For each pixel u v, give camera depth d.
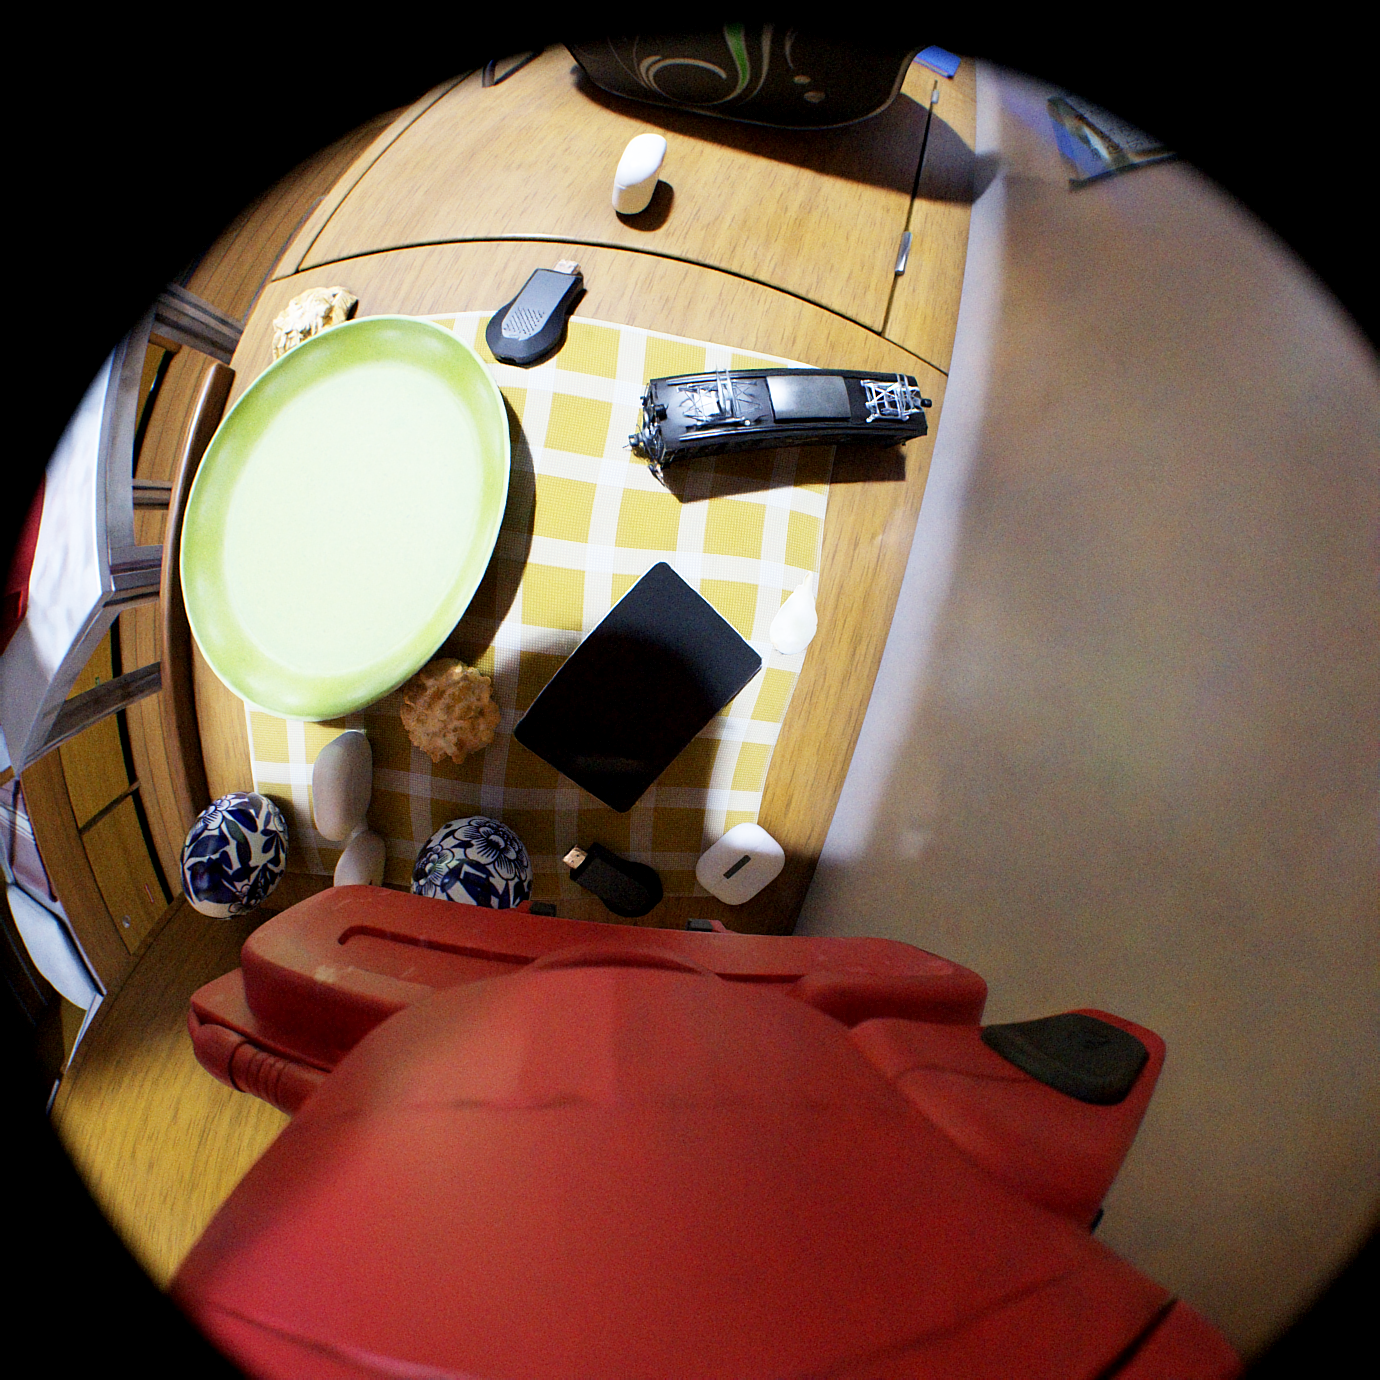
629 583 0.208
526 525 0.179
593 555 0.196
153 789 0.533
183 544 0.079
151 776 0.520
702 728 0.245
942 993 0.088
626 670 0.219
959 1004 0.088
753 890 0.287
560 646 0.210
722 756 0.265
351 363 0.095
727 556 0.216
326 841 0.202
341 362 0.091
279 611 0.140
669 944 0.124
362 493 0.136
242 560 0.117
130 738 0.442
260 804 0.155
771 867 0.284
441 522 0.159
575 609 0.205
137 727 0.451
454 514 0.160
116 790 0.382
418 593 0.169
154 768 0.521
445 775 0.216
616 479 0.182
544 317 0.121
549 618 0.203
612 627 0.207
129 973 0.087
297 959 0.056
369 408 0.115
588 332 0.139
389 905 0.101
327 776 0.153
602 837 0.263
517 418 0.152
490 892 0.176
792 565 0.228
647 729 0.236
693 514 0.201
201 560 0.095
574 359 0.145
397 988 0.063
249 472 0.096
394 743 0.199
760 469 0.199
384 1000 0.059
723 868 0.273
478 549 0.164
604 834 0.263
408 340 0.099
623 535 0.196
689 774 0.263
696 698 0.237
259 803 0.154
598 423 0.166
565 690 0.213
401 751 0.202
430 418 0.132
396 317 0.083
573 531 0.188
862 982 0.085
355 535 0.144
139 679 0.220
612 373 0.155
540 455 0.165
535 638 0.204
